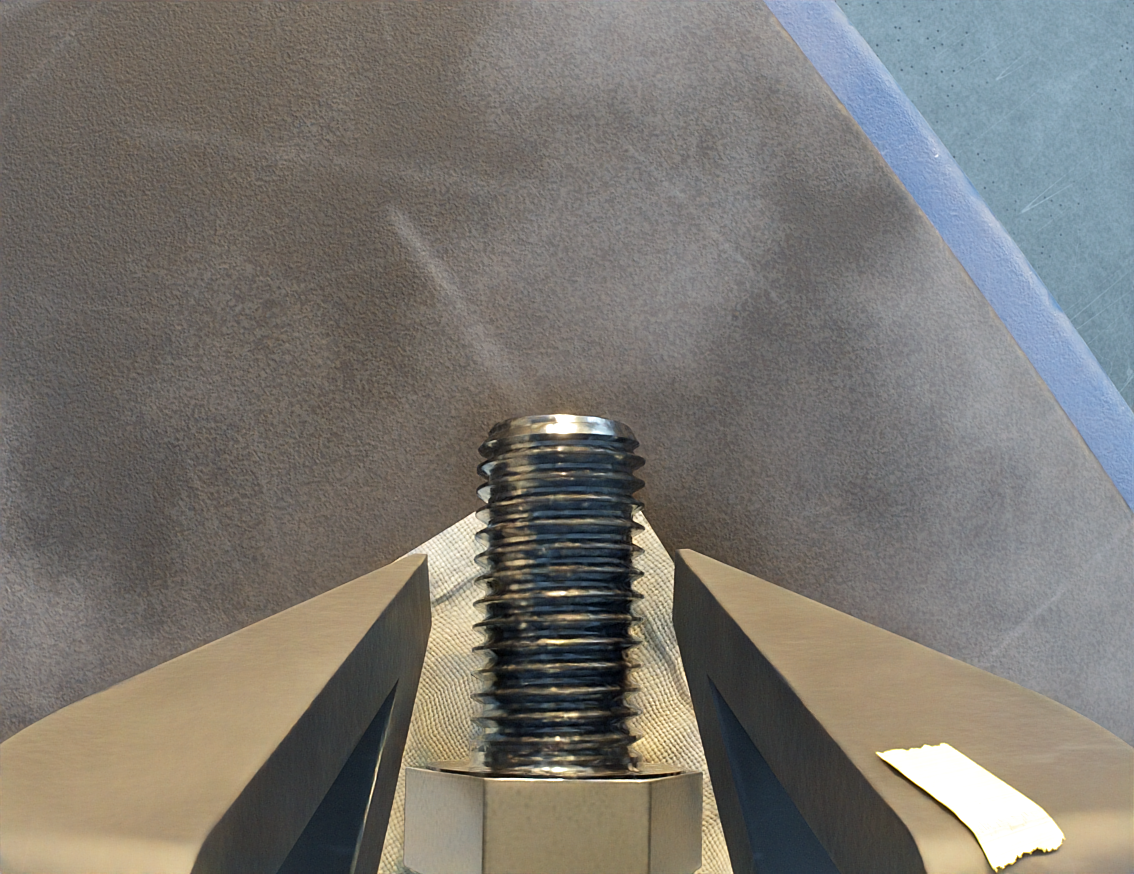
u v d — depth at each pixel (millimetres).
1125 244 796
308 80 155
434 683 151
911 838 72
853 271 159
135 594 150
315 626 115
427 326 154
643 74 158
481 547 152
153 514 150
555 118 157
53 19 153
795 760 97
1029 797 75
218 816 76
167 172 153
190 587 150
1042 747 82
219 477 151
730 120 159
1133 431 168
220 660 104
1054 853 70
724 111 159
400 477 153
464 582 152
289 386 153
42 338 150
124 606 149
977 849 70
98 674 149
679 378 156
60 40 153
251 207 153
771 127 159
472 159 156
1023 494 159
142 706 93
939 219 167
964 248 167
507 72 157
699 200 158
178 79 153
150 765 82
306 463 152
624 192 157
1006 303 167
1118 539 160
